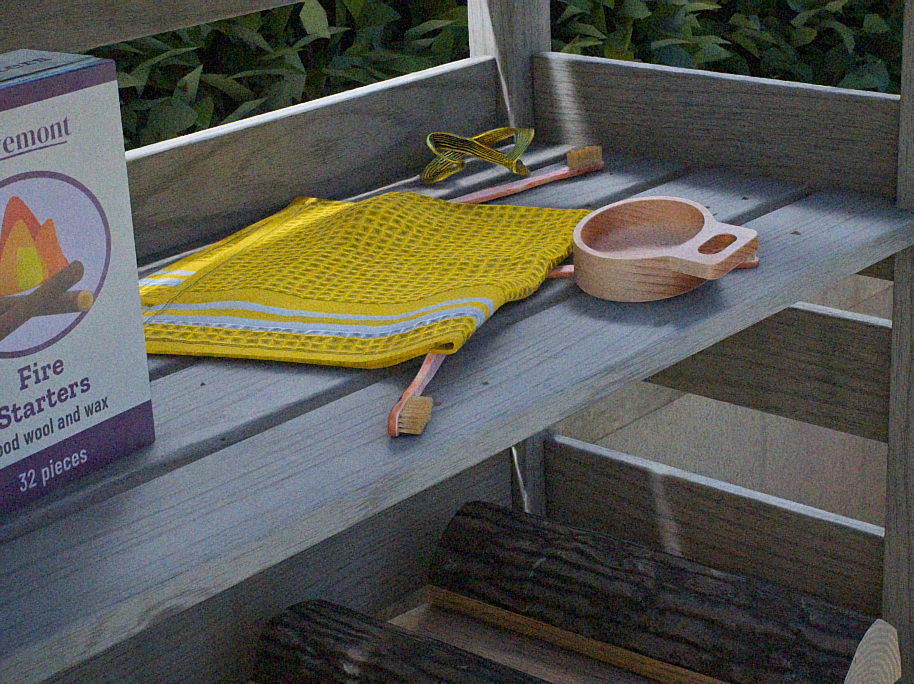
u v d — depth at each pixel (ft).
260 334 3.348
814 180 4.195
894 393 4.142
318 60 6.648
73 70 2.703
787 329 4.359
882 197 4.081
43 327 2.735
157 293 3.613
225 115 6.645
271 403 3.105
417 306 3.383
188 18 3.870
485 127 4.643
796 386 4.388
